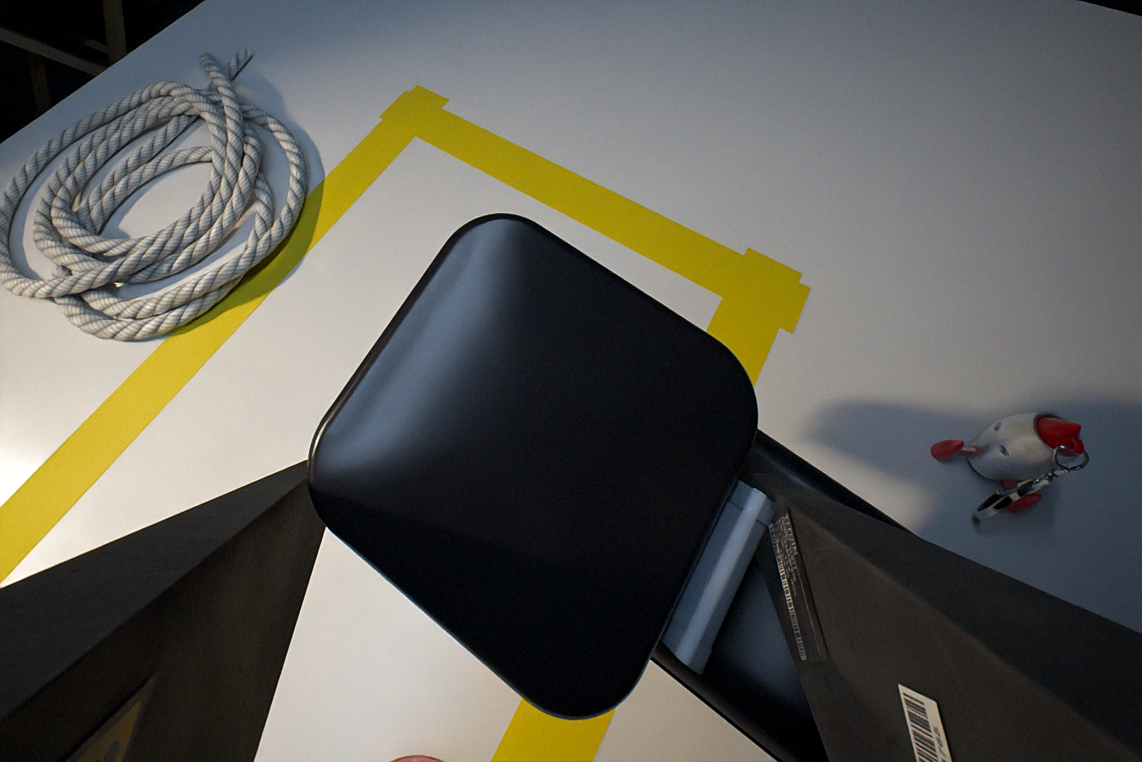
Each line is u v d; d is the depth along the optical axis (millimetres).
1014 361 318
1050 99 421
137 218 423
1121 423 296
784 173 402
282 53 520
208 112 443
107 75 521
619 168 415
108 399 345
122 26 1107
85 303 385
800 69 458
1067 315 330
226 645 84
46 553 300
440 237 393
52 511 311
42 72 1365
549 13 523
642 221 388
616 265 371
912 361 322
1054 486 282
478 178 420
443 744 246
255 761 247
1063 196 374
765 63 465
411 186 421
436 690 256
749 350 332
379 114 466
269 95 489
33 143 478
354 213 411
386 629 270
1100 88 423
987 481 286
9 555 301
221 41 537
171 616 70
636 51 485
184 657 73
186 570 75
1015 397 307
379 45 516
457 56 499
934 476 289
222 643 83
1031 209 371
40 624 62
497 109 459
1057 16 470
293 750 248
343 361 348
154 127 478
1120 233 356
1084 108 414
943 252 358
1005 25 469
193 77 510
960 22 475
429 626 270
